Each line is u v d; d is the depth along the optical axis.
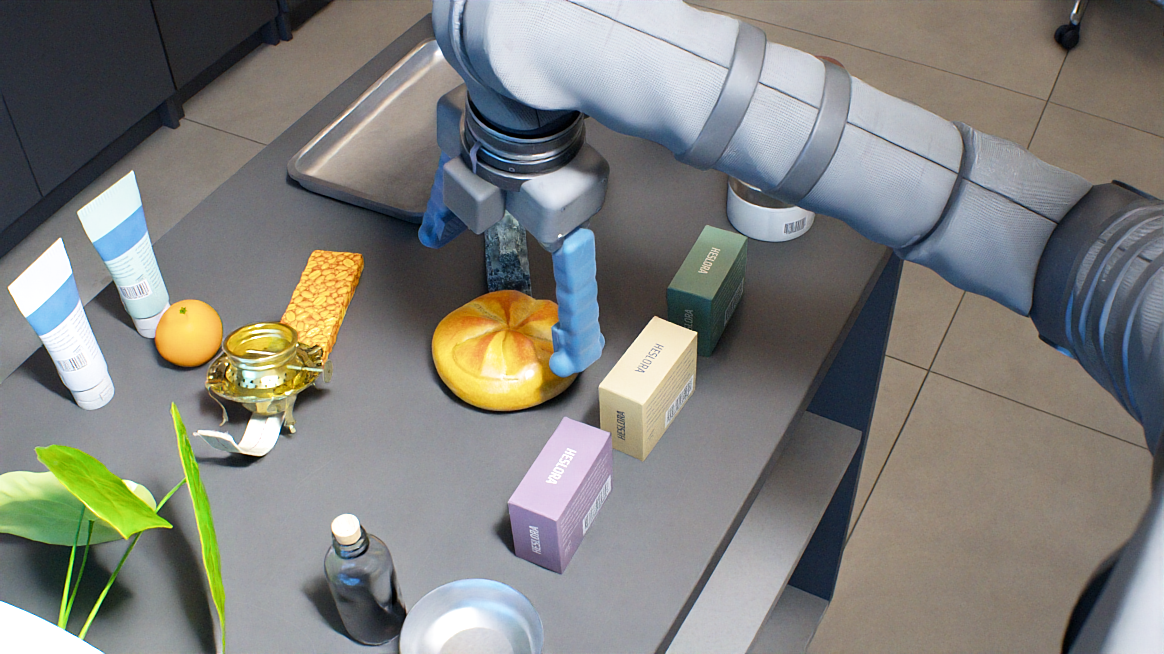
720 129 0.566
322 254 0.940
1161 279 0.399
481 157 0.635
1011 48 2.612
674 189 1.001
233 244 0.977
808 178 0.578
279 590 0.736
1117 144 2.346
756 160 0.575
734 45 0.561
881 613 1.607
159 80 2.389
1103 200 0.580
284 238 0.979
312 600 0.730
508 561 0.746
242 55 2.699
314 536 0.765
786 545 1.174
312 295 0.907
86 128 2.253
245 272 0.951
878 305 1.144
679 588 0.727
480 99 0.593
